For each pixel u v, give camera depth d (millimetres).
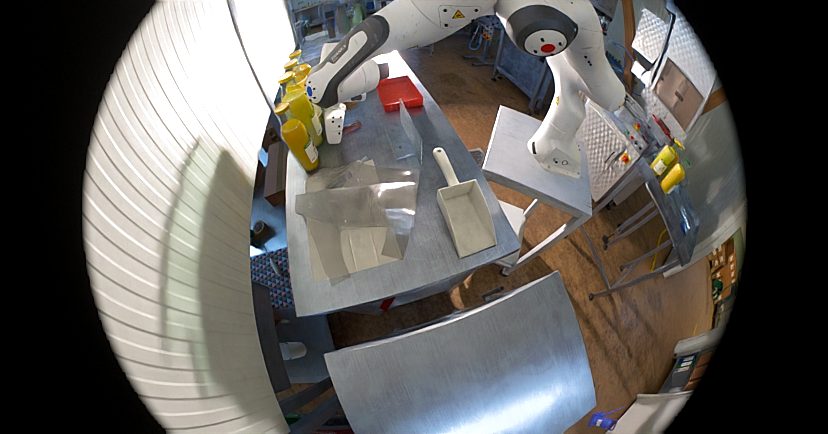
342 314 1213
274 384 474
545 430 182
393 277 454
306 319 976
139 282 90
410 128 575
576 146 550
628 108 926
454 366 269
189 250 234
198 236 270
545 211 1534
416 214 524
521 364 261
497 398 235
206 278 262
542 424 192
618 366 839
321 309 417
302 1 3735
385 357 278
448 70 2566
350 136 658
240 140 492
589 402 191
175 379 74
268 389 280
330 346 915
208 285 262
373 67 413
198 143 292
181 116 220
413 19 231
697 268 980
